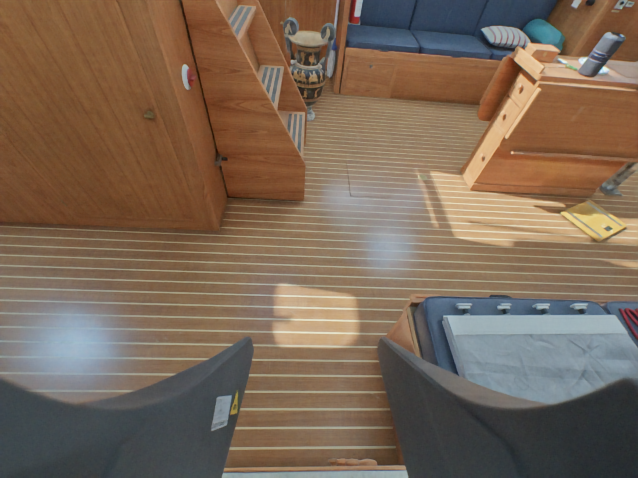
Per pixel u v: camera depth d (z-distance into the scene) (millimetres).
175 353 1105
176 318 1190
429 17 2556
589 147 1541
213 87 1156
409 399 99
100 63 859
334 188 1781
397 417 113
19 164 1151
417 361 100
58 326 1133
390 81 2511
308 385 1071
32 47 825
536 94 1288
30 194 1281
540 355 706
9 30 791
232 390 111
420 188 1847
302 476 340
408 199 1771
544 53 1355
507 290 1407
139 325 1161
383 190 1806
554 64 1374
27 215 1391
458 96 2621
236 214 1580
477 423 60
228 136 1333
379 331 1224
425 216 1688
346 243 1513
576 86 1285
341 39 2258
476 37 2621
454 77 2489
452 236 1605
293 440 962
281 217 1593
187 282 1298
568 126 1441
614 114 1392
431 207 1741
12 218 1407
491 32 2444
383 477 346
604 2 2110
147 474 58
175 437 69
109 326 1149
